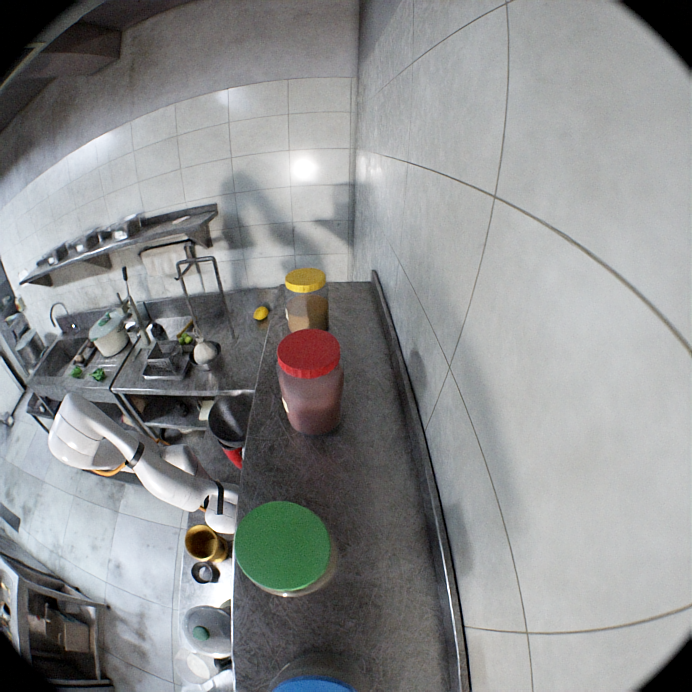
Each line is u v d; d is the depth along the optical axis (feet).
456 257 0.945
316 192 4.274
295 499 1.232
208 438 3.468
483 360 0.805
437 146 0.934
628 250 0.261
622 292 0.290
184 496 1.257
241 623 0.739
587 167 0.293
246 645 0.658
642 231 0.221
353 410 1.644
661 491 0.179
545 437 0.502
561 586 0.322
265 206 4.351
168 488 1.202
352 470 1.360
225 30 1.936
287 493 1.253
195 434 5.811
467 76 0.548
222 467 3.172
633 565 0.175
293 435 1.507
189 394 4.126
